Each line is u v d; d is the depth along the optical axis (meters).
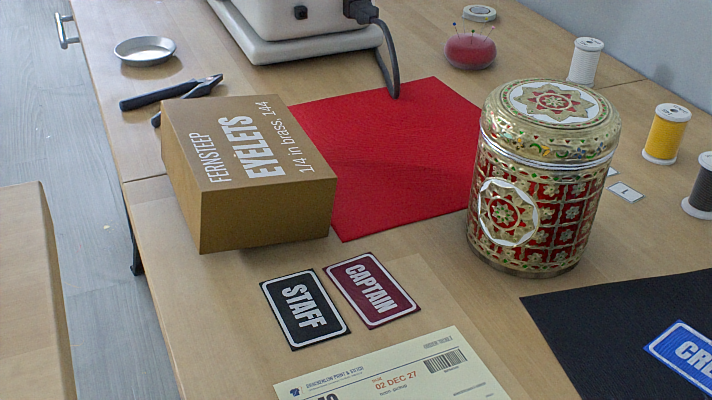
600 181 0.512
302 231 0.573
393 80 0.766
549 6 1.029
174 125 0.585
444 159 0.690
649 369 0.479
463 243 0.586
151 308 1.558
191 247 0.573
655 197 0.649
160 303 0.519
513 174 0.503
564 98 0.517
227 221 0.536
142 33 0.925
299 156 0.573
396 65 0.760
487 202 0.535
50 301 0.308
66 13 2.947
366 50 0.900
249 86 0.809
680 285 0.549
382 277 0.547
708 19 0.783
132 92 0.789
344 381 0.465
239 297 0.527
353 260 0.563
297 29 0.828
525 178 0.499
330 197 0.564
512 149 0.493
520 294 0.538
